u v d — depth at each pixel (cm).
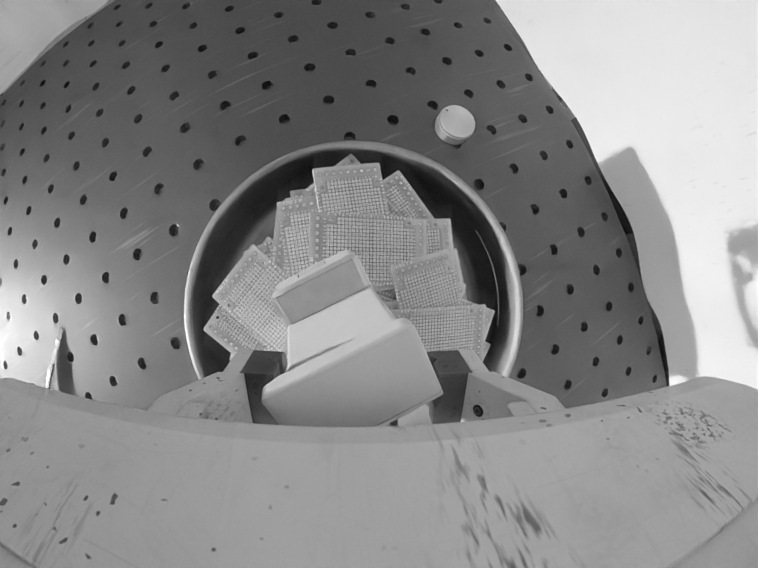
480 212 25.2
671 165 26.2
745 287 21.5
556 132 35.5
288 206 23.0
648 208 32.8
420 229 24.7
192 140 29.4
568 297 35.3
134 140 28.3
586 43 26.7
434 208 31.0
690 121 21.3
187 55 29.1
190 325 21.4
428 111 33.1
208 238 21.9
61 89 26.0
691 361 33.5
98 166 27.6
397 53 32.7
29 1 15.6
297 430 5.0
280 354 9.4
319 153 23.4
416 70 33.0
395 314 24.1
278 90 30.8
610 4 20.7
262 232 30.5
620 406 5.4
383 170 27.5
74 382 26.8
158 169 28.9
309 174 26.8
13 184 24.9
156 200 28.9
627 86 26.3
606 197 36.5
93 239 28.3
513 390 7.6
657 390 5.8
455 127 31.5
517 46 35.2
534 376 34.5
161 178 28.9
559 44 30.1
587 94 32.0
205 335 23.7
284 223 23.0
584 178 37.1
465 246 31.4
